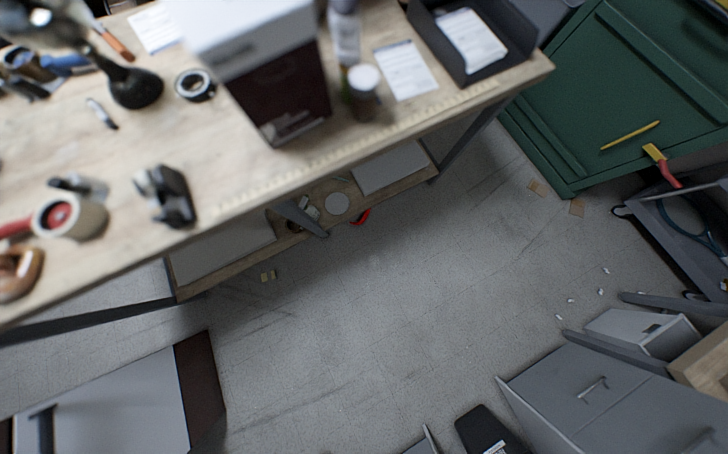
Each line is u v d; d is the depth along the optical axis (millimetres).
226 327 1206
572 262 1303
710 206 1227
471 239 1341
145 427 760
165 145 502
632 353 896
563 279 1276
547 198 1415
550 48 1108
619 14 847
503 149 1515
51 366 1154
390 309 1231
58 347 1179
